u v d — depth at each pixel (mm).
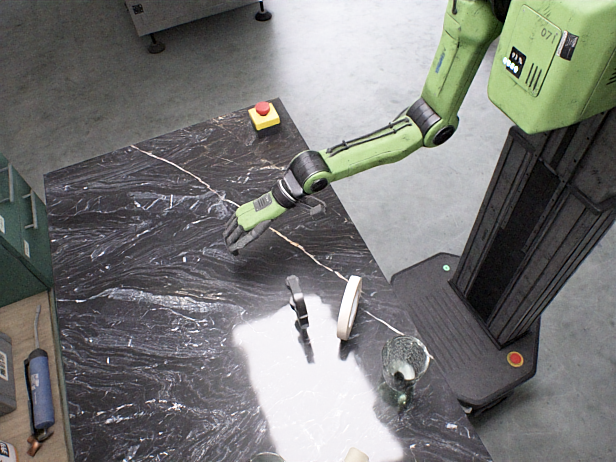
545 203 1023
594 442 1521
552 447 1522
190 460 861
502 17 710
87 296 1073
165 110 2607
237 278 1075
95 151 2457
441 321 1535
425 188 2174
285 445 866
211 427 892
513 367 1434
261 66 2777
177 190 1239
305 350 968
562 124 678
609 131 807
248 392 926
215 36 2988
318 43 2872
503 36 687
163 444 880
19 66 2952
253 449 865
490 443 1543
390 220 2083
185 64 2839
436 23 2917
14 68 2943
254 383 935
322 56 2795
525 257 1165
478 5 739
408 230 2047
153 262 1115
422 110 966
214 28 3042
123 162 1312
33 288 1747
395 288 1614
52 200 1248
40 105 2710
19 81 2860
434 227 2047
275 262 1093
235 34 2986
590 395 1606
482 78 2591
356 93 2584
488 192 1206
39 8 3353
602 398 1598
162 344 995
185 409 914
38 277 1719
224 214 1183
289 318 1011
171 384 944
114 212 1210
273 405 908
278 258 1099
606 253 1918
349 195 2179
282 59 2803
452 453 839
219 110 2577
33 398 1494
